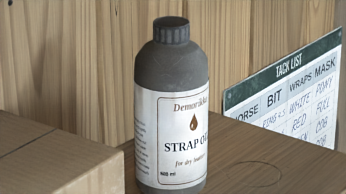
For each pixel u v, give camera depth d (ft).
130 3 3.030
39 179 2.201
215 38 3.484
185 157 2.728
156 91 2.645
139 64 2.667
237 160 3.052
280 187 2.878
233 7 3.533
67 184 2.185
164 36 2.638
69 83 2.886
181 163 2.731
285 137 3.215
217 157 3.072
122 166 2.359
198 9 3.346
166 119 2.671
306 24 4.055
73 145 2.375
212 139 3.201
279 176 2.946
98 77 3.010
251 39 3.712
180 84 2.632
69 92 2.897
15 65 2.674
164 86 2.633
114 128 3.126
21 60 2.689
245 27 3.640
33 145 2.373
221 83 3.597
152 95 2.656
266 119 3.930
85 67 2.929
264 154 3.093
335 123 4.511
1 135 2.427
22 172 2.233
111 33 2.990
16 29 2.641
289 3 3.880
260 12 3.705
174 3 3.225
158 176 2.750
